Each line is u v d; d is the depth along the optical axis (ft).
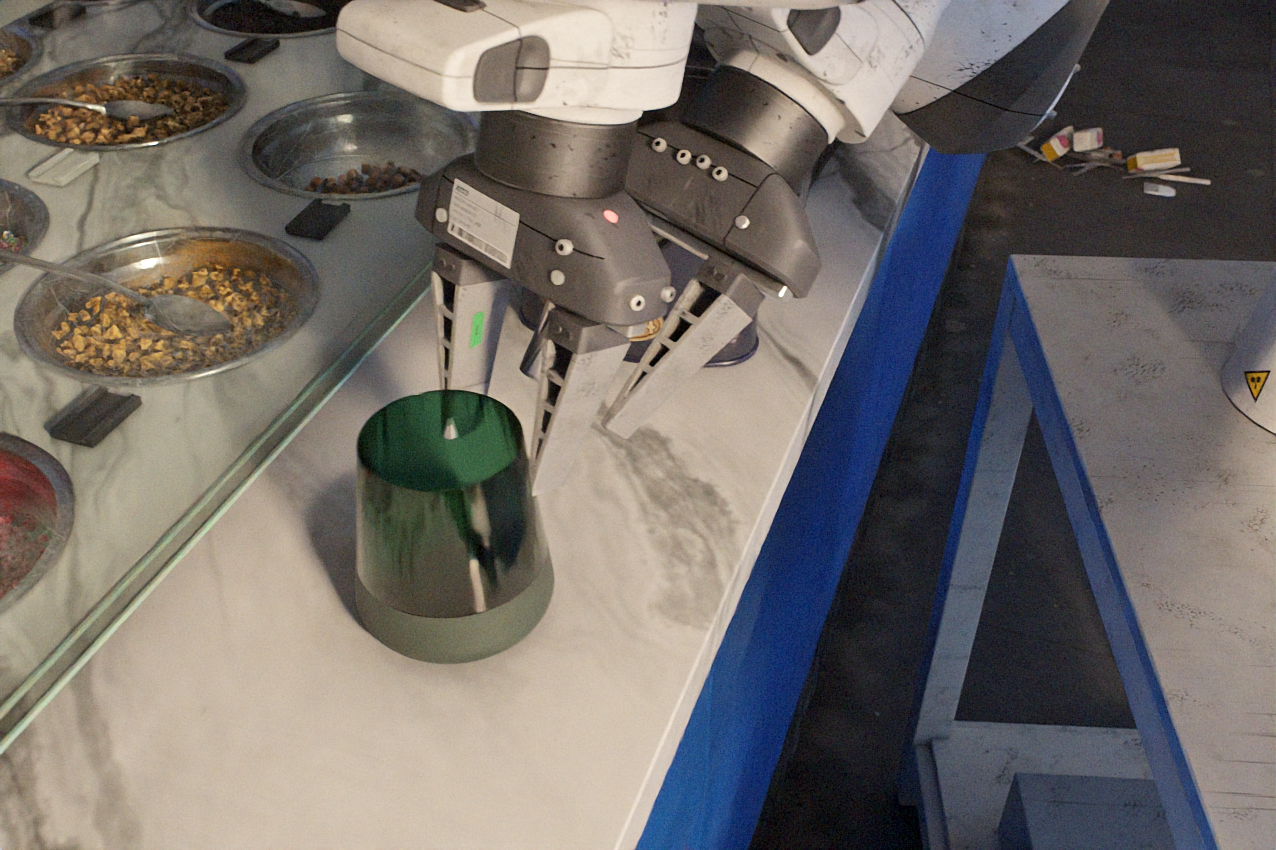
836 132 1.938
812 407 2.454
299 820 1.696
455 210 1.758
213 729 1.808
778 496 2.300
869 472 5.646
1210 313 3.497
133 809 1.707
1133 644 2.655
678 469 2.255
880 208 2.989
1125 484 2.944
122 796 1.722
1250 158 9.710
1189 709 2.443
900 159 3.182
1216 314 3.494
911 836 5.120
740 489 2.216
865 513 6.126
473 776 1.752
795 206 1.857
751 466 2.264
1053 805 4.277
